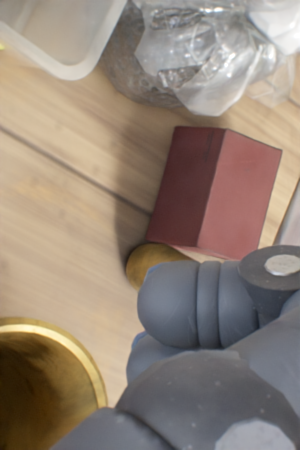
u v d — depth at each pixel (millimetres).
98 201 603
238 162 600
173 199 614
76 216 594
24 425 523
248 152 604
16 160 566
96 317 610
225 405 133
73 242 595
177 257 592
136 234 623
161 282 217
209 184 592
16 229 570
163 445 130
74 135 588
